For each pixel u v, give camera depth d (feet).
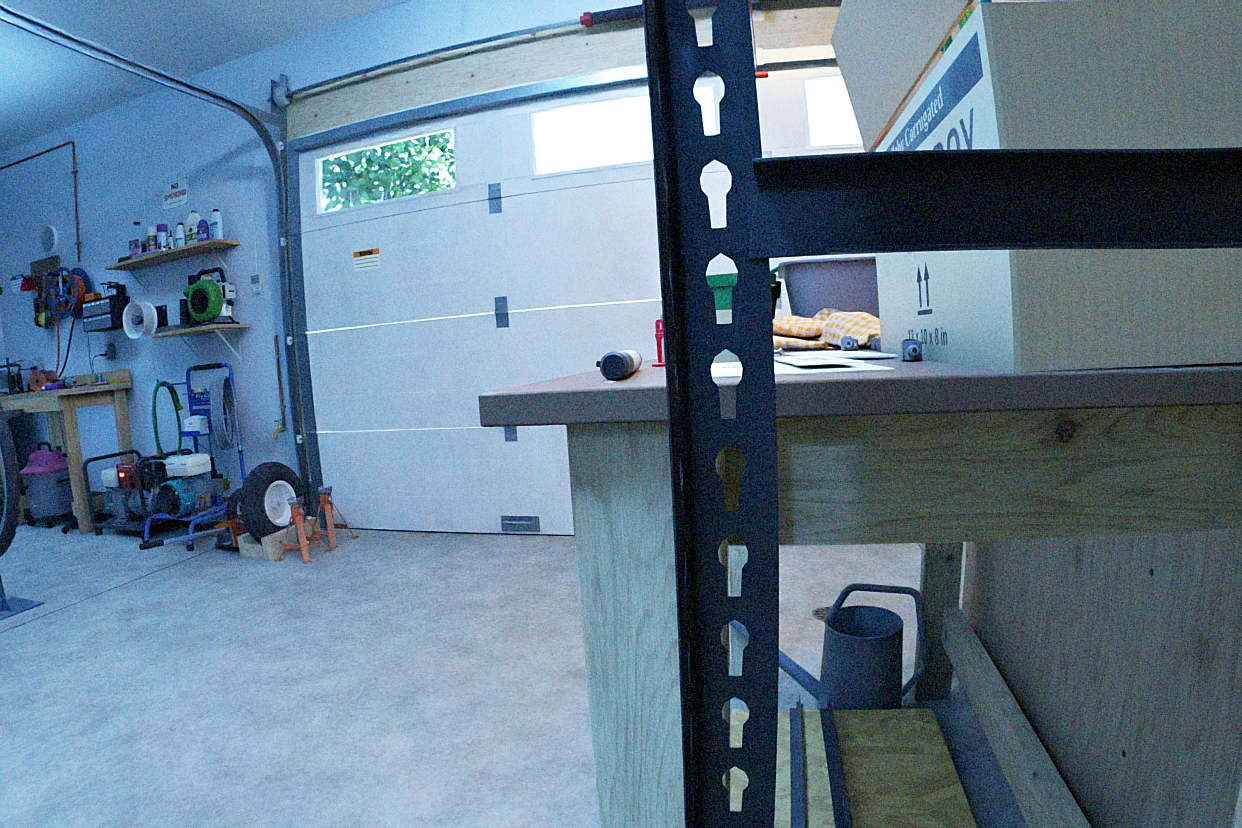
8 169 12.515
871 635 4.870
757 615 0.884
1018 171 0.721
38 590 7.834
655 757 1.309
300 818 3.680
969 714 4.428
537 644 6.339
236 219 10.978
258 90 10.528
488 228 9.675
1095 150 0.639
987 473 1.196
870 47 1.550
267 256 10.904
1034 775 2.600
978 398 0.980
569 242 9.420
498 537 10.196
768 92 8.462
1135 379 0.912
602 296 9.420
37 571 8.697
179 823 3.520
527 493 10.120
